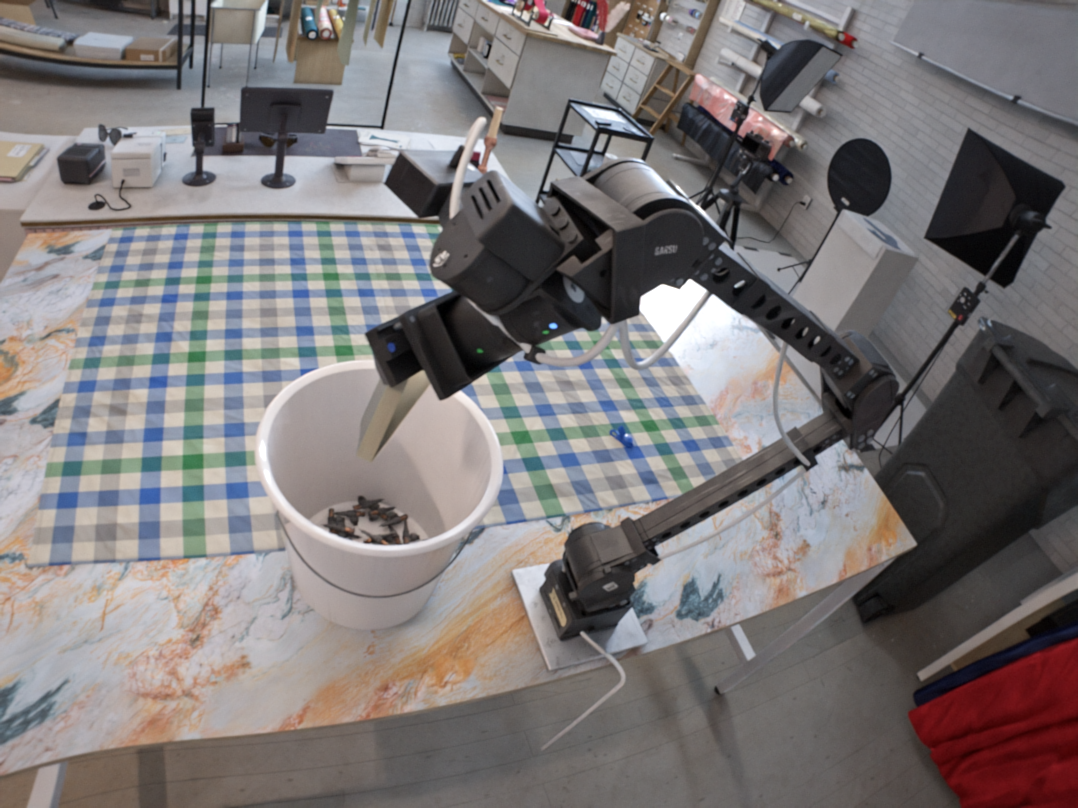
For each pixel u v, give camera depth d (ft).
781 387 4.877
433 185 1.355
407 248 4.775
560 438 3.733
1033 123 9.217
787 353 11.398
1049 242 9.183
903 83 11.734
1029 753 4.687
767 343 5.332
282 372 3.475
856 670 6.472
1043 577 8.838
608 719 5.424
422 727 4.918
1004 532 5.697
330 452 2.686
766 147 8.269
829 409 2.311
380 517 2.950
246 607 2.430
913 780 5.457
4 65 12.132
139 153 5.052
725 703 5.820
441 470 2.726
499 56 15.181
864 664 6.563
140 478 2.678
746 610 3.167
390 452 2.802
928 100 11.205
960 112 10.527
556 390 4.039
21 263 3.432
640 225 1.157
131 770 3.786
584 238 1.223
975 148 6.845
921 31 10.602
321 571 2.145
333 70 15.331
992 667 5.174
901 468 6.769
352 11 10.337
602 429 3.894
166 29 17.438
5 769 1.659
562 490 3.443
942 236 7.429
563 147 11.438
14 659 1.879
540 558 3.080
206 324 3.566
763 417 4.496
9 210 4.694
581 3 23.646
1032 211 6.540
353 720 2.228
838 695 6.154
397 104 15.460
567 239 1.228
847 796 5.190
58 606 2.081
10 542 2.182
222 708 2.072
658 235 1.197
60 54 11.681
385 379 1.551
